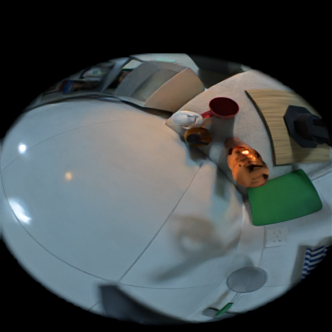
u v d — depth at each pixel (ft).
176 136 1.038
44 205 0.190
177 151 0.865
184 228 0.541
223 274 0.519
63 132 0.295
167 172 0.661
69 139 0.326
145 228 0.419
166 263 0.371
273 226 0.684
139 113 0.889
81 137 0.380
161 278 0.299
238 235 0.923
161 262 0.362
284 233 0.479
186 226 0.555
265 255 0.461
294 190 0.608
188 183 0.738
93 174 0.380
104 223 0.329
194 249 0.506
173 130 1.099
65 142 0.308
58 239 0.173
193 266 0.433
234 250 0.765
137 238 0.375
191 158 0.953
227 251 0.685
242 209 1.289
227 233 0.787
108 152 0.466
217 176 1.142
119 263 0.264
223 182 1.182
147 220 0.444
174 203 0.581
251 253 0.617
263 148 0.761
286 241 0.384
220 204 0.898
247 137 0.771
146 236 0.402
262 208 0.936
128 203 0.430
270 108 0.265
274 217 0.729
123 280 0.209
